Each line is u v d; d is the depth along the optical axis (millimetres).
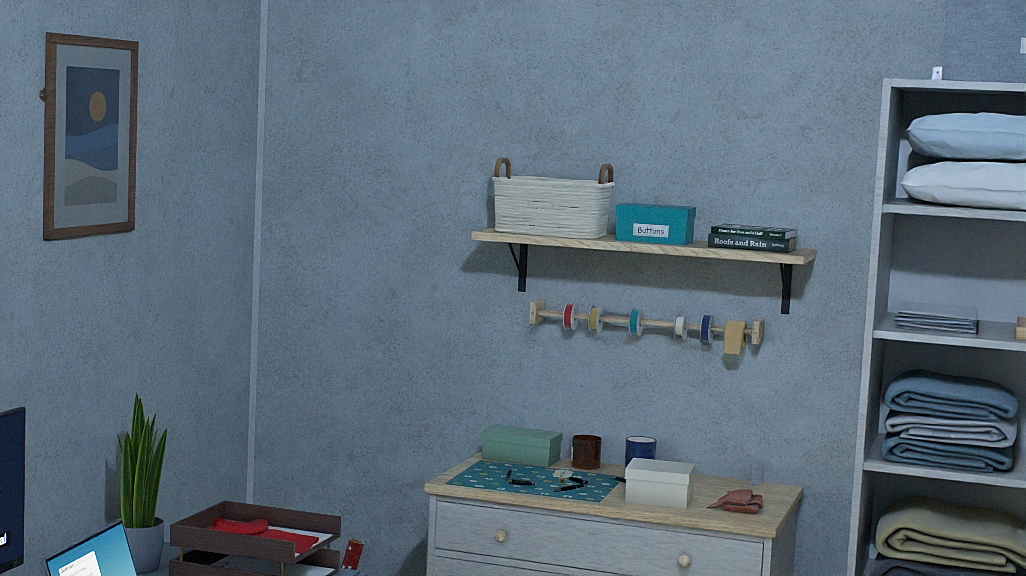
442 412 4394
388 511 4474
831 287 4023
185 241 4117
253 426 4575
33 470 3553
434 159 4333
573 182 3988
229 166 4312
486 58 4259
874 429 3868
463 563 3912
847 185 3987
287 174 4478
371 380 4454
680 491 3783
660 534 3745
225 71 4248
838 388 4041
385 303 4419
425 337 4390
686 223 3944
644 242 3971
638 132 4145
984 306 3883
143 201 3905
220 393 4367
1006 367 3880
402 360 4418
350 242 4435
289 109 4457
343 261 4448
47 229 3508
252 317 4514
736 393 4126
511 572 3874
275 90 4466
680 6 4080
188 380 4191
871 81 3945
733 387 4127
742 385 4119
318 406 4514
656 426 4203
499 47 4245
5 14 3325
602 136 4177
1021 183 3488
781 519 3726
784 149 4029
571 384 4267
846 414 4041
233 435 4461
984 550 3613
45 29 3463
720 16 4050
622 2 4127
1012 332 3670
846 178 3987
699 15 4066
